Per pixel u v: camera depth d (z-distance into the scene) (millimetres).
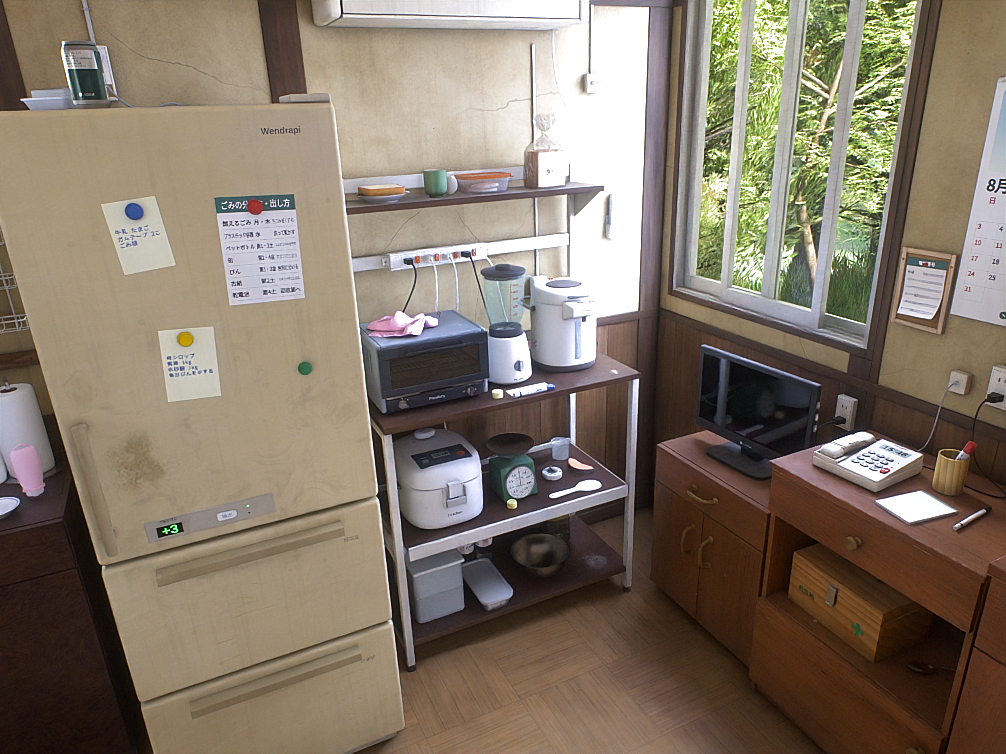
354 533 1776
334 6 1868
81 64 1381
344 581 1807
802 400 2073
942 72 1733
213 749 1792
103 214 1323
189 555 1604
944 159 1768
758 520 2077
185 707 1720
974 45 1656
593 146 2571
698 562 2308
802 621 1994
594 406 2955
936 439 1929
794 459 1939
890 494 1750
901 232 1904
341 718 1941
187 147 1349
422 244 2402
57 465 1997
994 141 1651
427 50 2210
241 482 1604
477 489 2298
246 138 1389
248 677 1771
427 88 2246
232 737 1806
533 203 2537
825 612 1960
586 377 2351
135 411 1457
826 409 2250
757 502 2096
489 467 2497
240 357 1516
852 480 1800
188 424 1512
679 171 2670
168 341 1442
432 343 2066
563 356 2370
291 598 1755
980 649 1413
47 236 1295
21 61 1784
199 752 1777
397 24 2071
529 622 2562
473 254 2404
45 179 1267
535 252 2600
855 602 1854
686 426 2924
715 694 2219
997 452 1786
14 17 1751
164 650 1650
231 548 1644
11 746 1852
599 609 2615
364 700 1956
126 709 2037
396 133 2248
